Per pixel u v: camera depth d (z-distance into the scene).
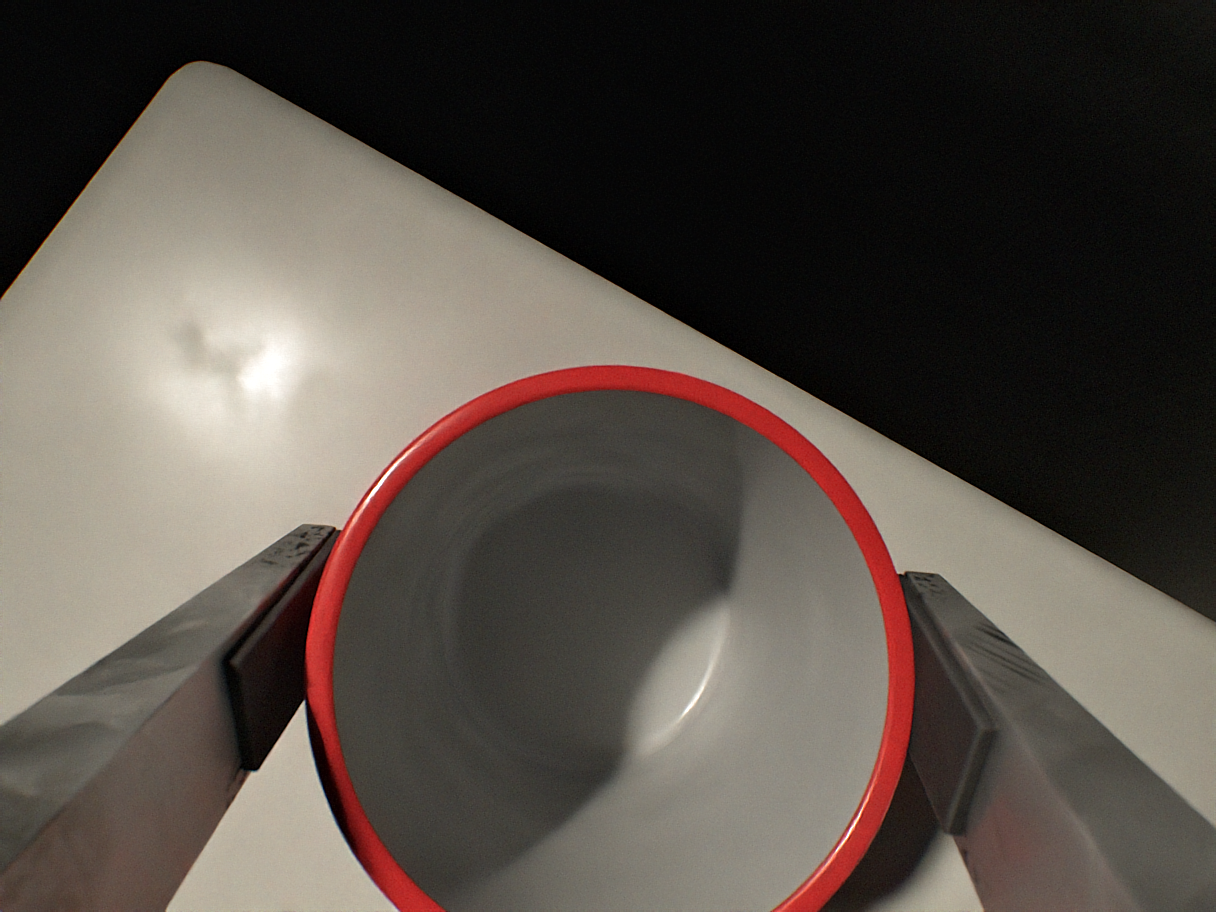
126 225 0.193
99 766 0.063
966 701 0.082
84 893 0.062
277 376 0.190
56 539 0.180
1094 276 0.294
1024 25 0.217
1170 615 0.198
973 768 0.080
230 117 0.199
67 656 0.176
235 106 0.200
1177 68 0.206
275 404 0.188
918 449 0.538
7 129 1.076
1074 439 0.414
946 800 0.085
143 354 0.188
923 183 0.296
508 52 0.359
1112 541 0.510
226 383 0.188
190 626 0.084
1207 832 0.064
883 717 0.096
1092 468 0.433
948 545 0.195
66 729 0.067
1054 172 0.259
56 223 1.060
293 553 0.101
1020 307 0.334
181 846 0.076
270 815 0.174
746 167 0.345
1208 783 0.191
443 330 0.194
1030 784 0.072
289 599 0.093
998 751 0.078
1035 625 0.194
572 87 0.358
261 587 0.092
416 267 0.197
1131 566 0.531
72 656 0.176
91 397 0.185
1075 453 0.427
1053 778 0.069
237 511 0.184
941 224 0.312
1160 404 0.346
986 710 0.081
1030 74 0.230
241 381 0.189
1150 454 0.388
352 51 0.437
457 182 0.530
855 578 0.103
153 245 0.192
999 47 0.227
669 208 0.413
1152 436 0.372
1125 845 0.062
